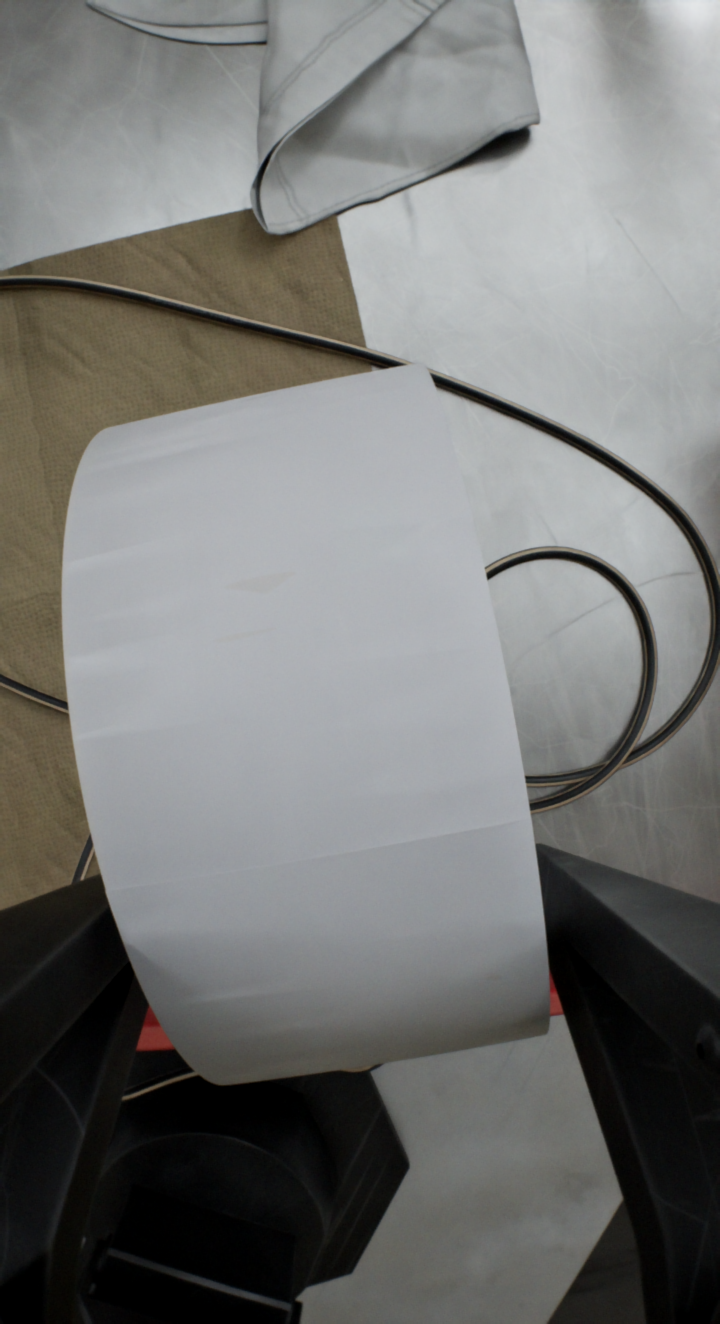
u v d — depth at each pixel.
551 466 0.411
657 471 0.412
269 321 0.403
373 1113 0.525
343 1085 0.524
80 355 0.400
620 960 0.106
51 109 0.395
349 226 0.402
